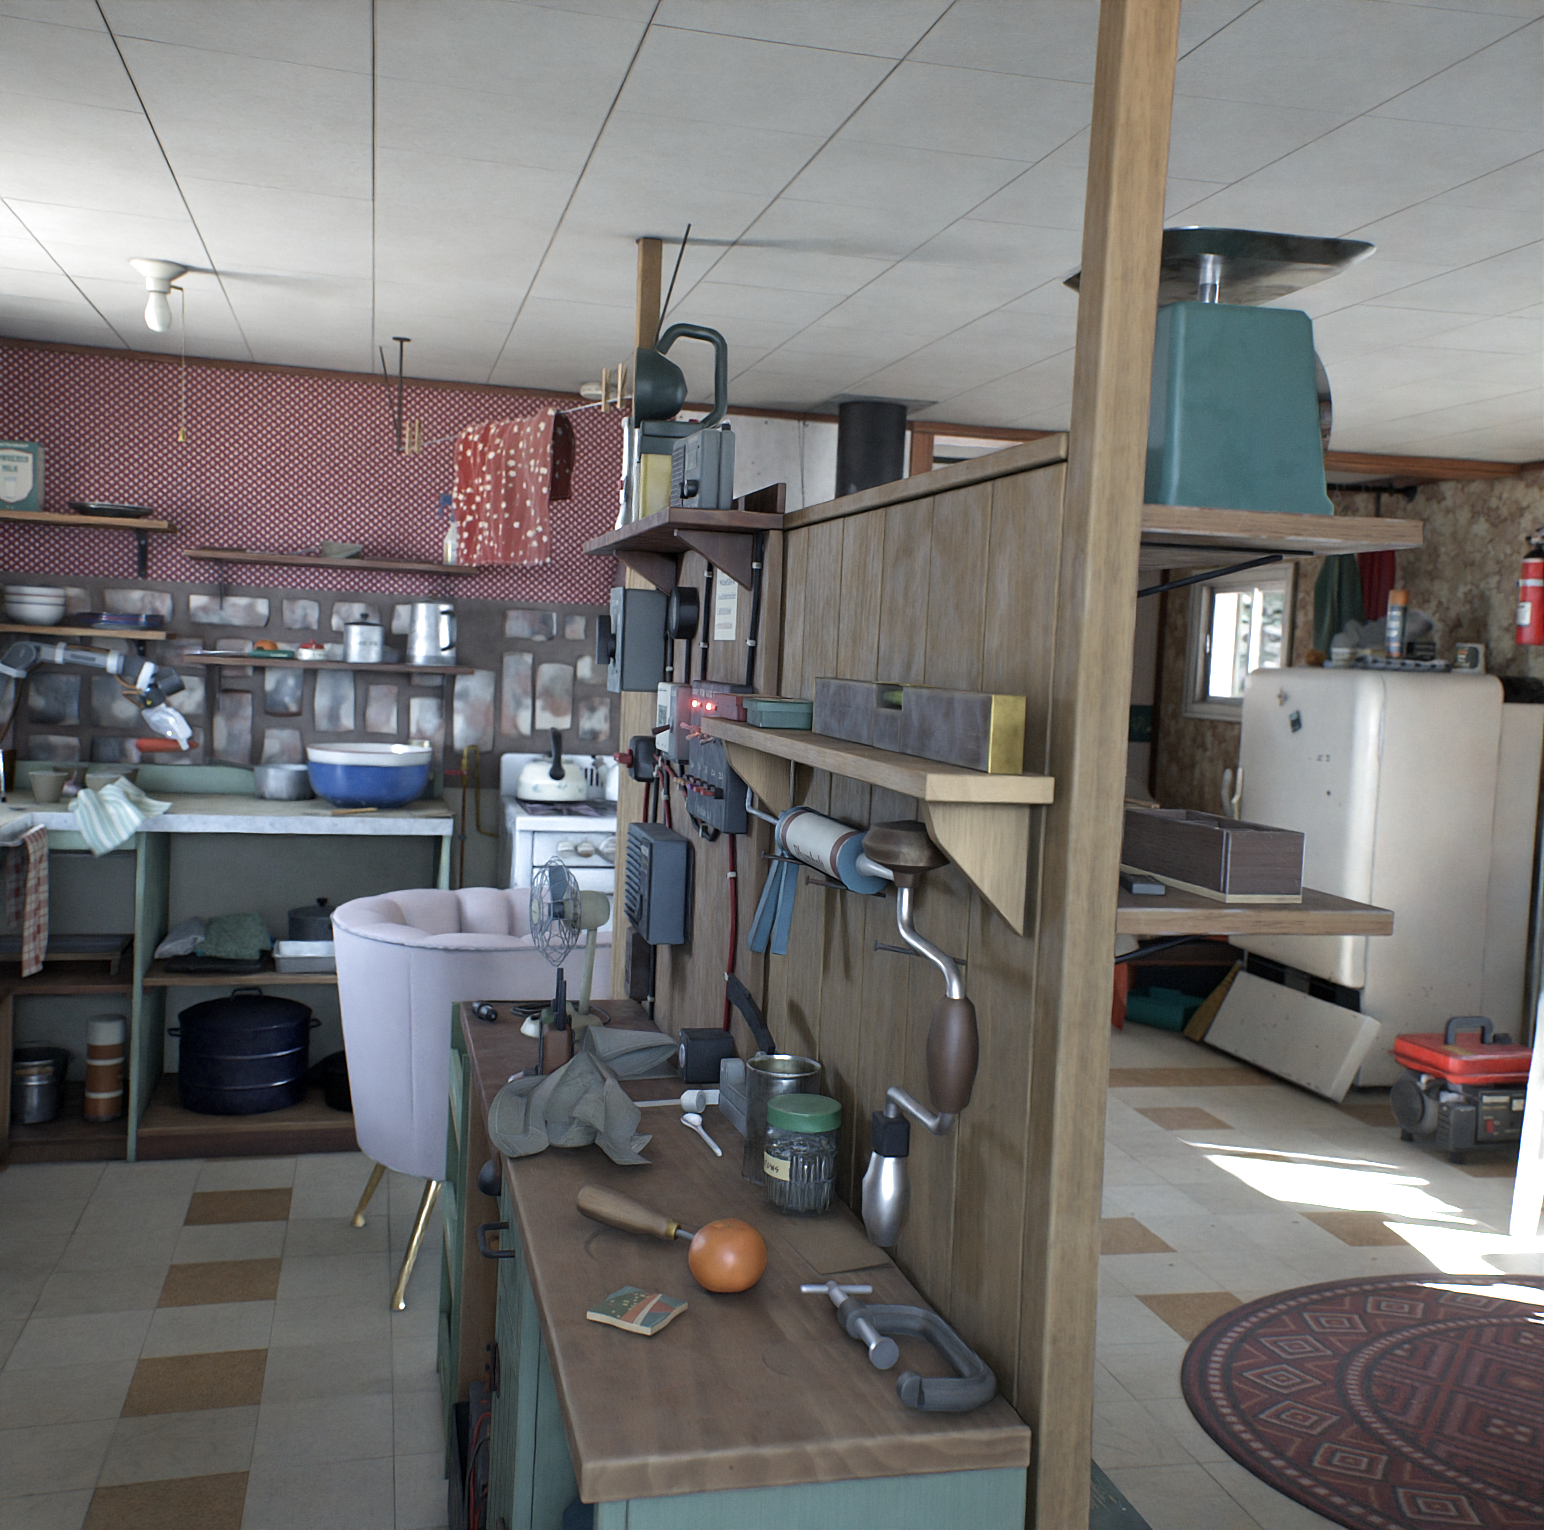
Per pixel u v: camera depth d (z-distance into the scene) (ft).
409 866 15.902
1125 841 4.312
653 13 6.398
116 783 13.638
